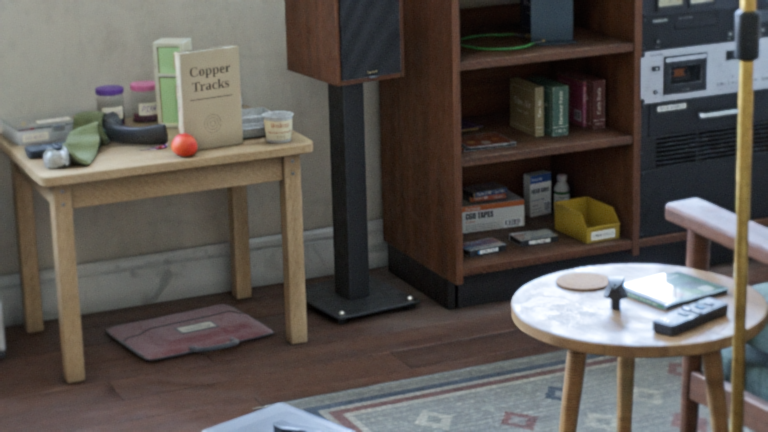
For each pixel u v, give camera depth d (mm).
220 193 4781
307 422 3100
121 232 4695
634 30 4616
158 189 4197
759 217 4930
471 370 4213
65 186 4094
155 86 4451
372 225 4969
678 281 3106
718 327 2905
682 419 3374
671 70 4738
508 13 4952
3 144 4366
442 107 4512
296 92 4800
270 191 4838
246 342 4452
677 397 4020
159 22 4602
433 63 4526
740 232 2580
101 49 4558
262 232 4856
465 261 4635
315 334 4495
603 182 4862
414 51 4620
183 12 4622
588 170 4928
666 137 5259
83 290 4675
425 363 4280
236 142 4287
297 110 4814
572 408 2995
